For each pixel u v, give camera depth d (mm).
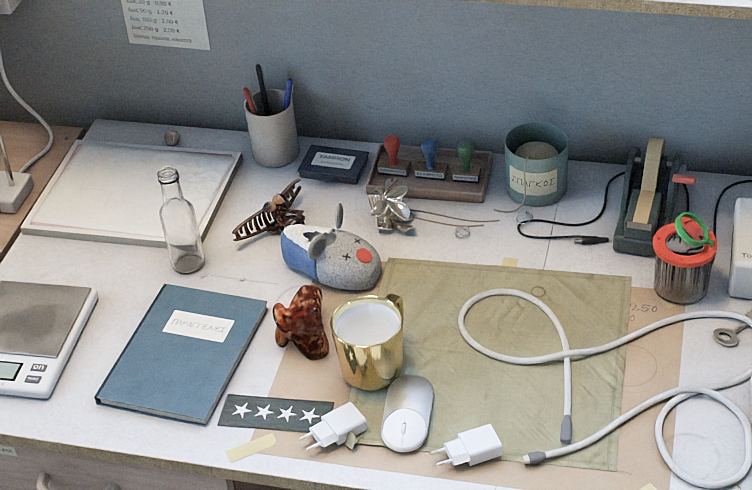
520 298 1714
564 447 1513
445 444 1518
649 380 1592
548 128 1859
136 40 1988
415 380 1594
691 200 1835
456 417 1571
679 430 1531
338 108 1983
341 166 1929
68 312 1729
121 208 1897
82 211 1899
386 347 1553
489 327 1679
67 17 1991
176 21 1945
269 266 1801
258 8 1895
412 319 1701
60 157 2060
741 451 1500
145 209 1891
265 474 1531
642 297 1699
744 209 1716
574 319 1678
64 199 1924
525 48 1831
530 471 1503
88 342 1717
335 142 2000
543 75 1854
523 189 1835
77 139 2098
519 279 1740
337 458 1539
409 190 1876
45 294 1759
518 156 1802
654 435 1528
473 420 1565
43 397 1639
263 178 1947
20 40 2044
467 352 1648
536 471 1502
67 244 1869
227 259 1818
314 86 1966
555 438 1535
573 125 1899
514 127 1852
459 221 1840
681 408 1555
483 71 1874
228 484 1591
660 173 1810
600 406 1566
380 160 1922
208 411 1591
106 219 1881
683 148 1879
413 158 1949
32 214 1904
